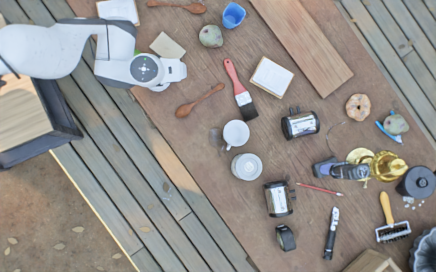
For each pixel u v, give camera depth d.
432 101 2.660
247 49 1.747
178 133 1.707
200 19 1.729
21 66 1.029
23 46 1.010
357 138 1.788
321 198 1.764
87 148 2.422
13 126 1.610
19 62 1.019
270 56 1.757
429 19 2.672
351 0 2.619
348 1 2.617
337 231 1.768
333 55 1.767
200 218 2.483
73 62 1.134
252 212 1.731
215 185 1.718
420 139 1.819
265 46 1.756
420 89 2.656
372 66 1.804
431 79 2.664
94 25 1.208
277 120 1.753
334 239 1.742
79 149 2.417
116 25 1.279
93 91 2.434
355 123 1.789
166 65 1.417
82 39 1.161
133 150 2.450
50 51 1.060
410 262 1.747
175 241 2.462
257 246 1.730
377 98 1.803
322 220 1.762
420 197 1.719
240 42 1.745
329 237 1.740
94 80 2.437
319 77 1.758
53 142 2.258
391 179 1.567
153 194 2.456
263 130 1.745
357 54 1.798
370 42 2.625
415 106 2.646
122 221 2.433
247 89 1.743
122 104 2.451
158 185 2.460
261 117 1.746
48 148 2.268
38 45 1.035
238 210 1.725
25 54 1.015
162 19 1.712
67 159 2.409
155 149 2.465
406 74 2.645
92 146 2.425
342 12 2.611
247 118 1.723
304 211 1.755
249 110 1.727
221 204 1.718
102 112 2.437
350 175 1.435
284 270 1.739
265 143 1.745
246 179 1.633
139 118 2.460
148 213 2.450
